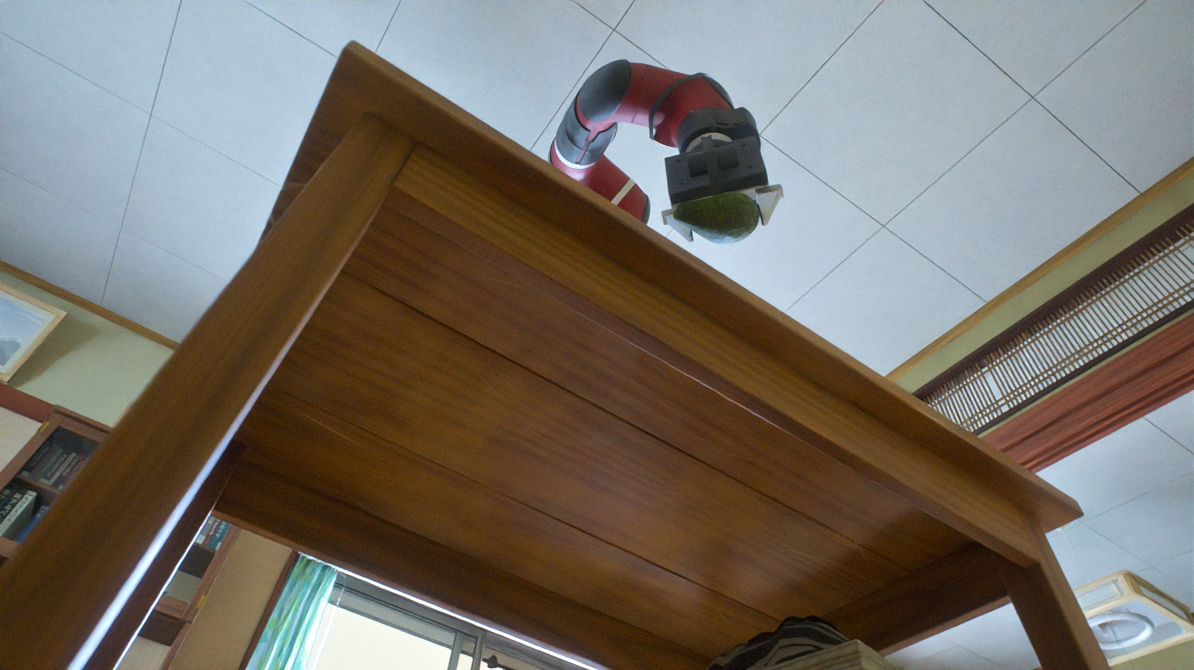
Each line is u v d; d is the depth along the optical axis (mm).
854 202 2493
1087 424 2164
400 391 746
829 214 2532
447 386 735
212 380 328
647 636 1017
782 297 2784
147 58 2380
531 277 540
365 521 883
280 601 2825
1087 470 3257
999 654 4384
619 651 974
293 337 389
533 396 733
